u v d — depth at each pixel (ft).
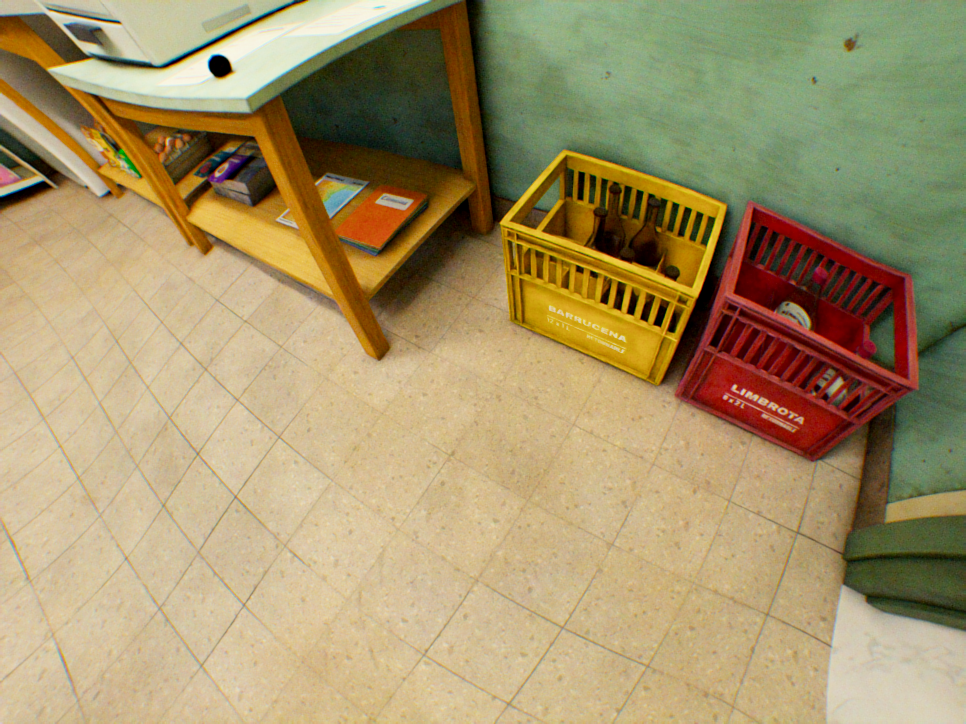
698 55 2.140
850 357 1.968
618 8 2.163
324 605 2.706
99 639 2.567
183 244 5.186
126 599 2.707
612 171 3.196
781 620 2.282
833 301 2.787
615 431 3.232
